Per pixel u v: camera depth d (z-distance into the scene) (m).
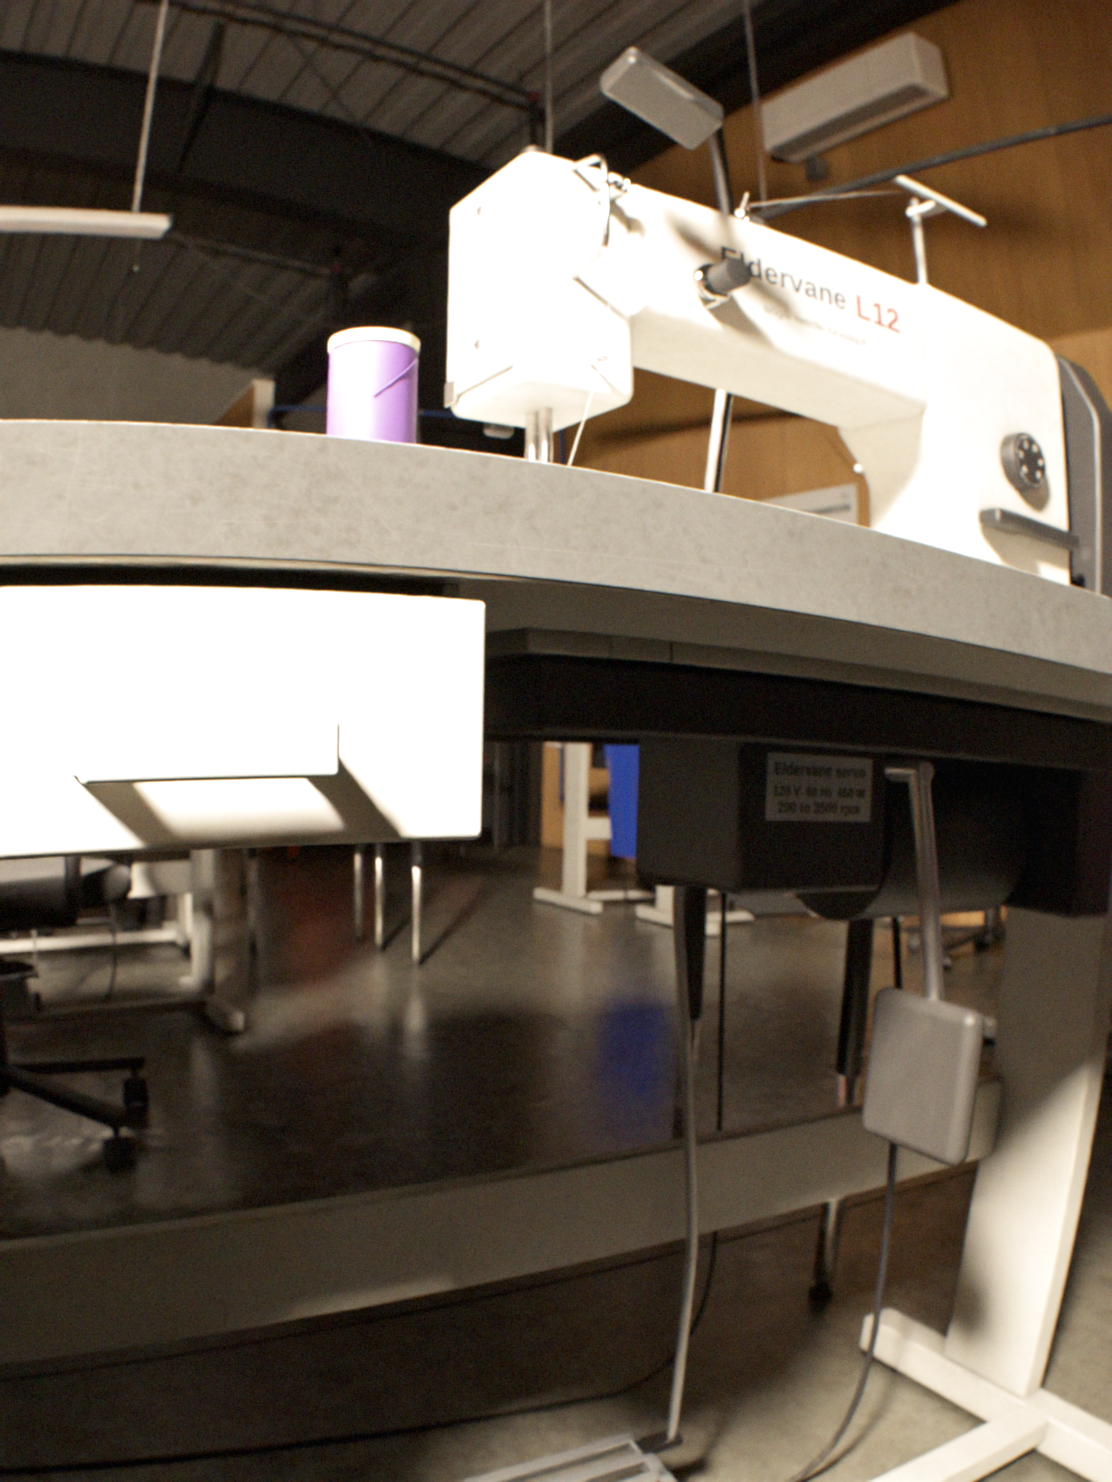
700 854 0.697
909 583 0.410
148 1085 2.257
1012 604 0.440
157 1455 1.047
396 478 0.314
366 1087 2.285
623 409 6.249
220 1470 1.032
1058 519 0.695
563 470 0.337
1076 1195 1.002
